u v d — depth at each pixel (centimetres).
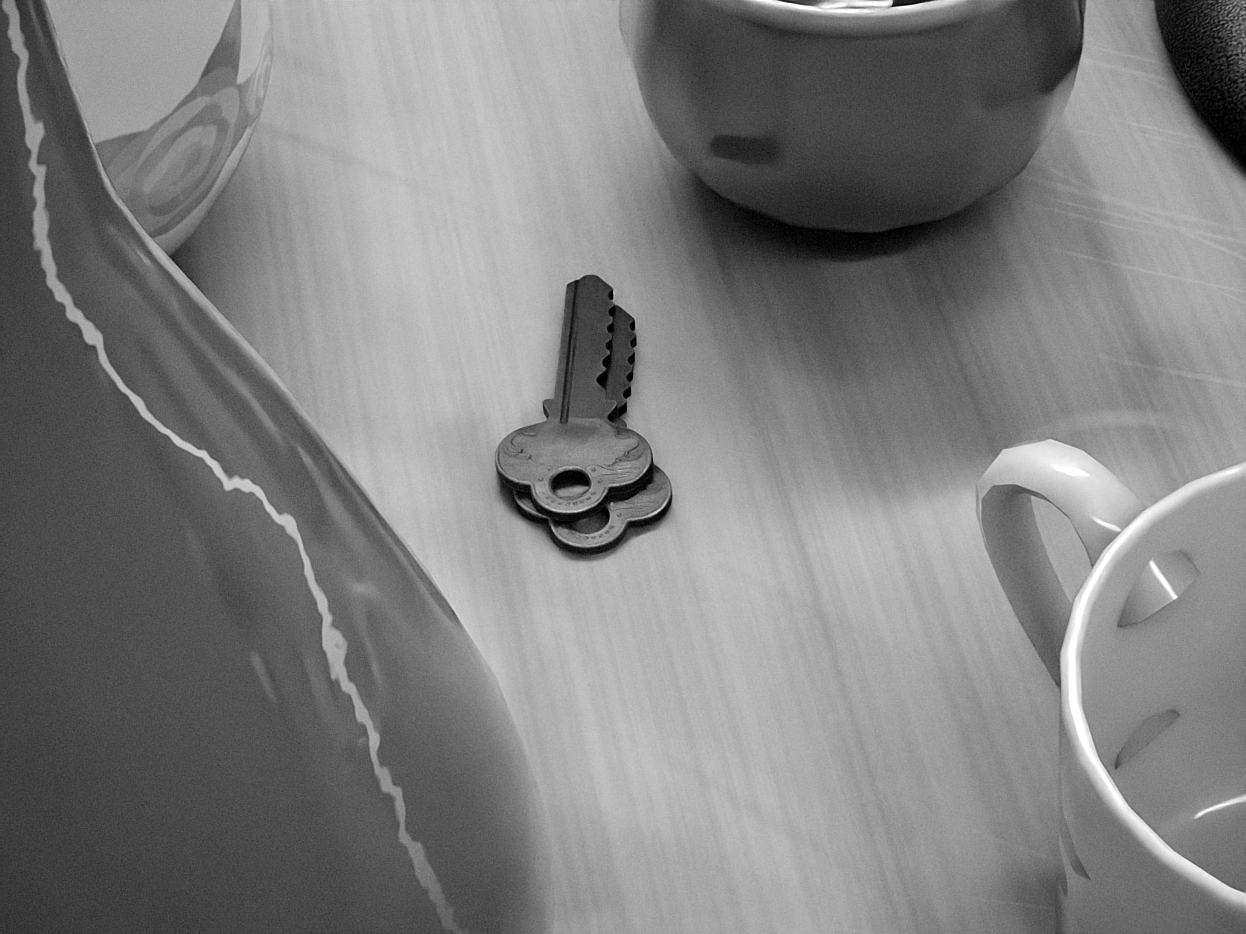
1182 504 36.0
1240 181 49.6
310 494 28.3
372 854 29.2
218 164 45.6
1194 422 45.7
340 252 49.6
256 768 27.8
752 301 48.2
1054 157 50.3
